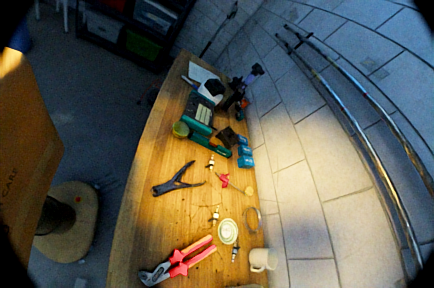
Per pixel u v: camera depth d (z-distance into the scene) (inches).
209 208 19.97
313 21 29.59
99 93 48.86
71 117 38.15
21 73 3.63
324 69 24.52
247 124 40.26
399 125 12.34
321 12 27.83
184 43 81.25
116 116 50.14
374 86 16.07
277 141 29.53
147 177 16.62
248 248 20.29
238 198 24.40
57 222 15.26
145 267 11.50
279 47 38.86
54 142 8.26
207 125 26.12
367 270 10.32
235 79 42.82
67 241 19.70
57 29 43.69
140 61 67.83
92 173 36.51
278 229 22.33
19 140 4.52
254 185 28.83
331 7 25.34
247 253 19.69
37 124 5.82
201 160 23.46
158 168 18.14
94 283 23.30
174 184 17.77
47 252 16.15
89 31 52.22
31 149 5.65
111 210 35.55
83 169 35.13
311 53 28.01
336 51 22.64
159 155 19.13
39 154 6.55
